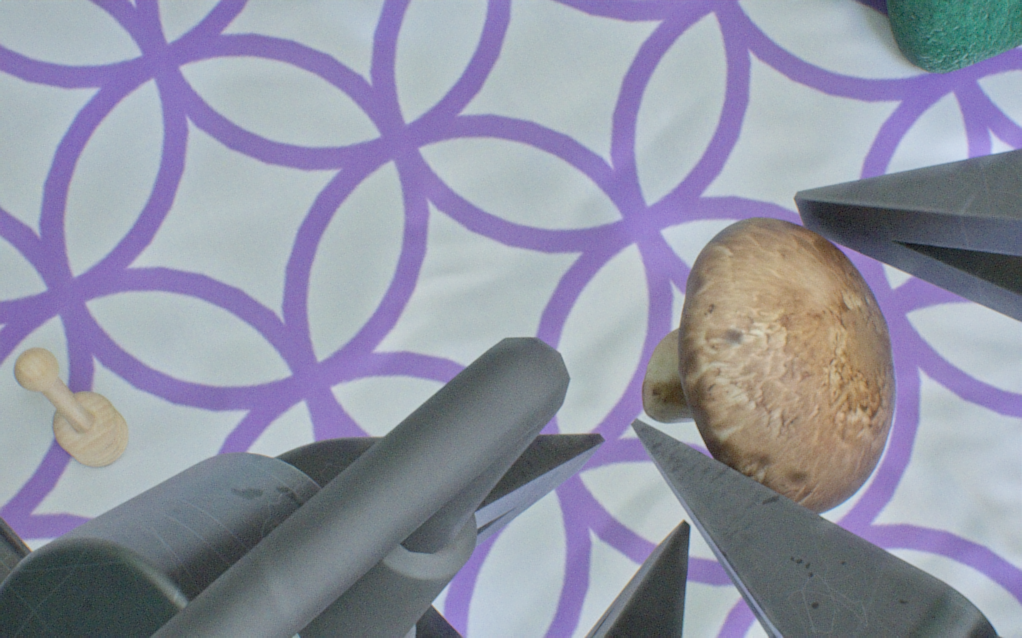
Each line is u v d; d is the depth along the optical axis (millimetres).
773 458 329
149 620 152
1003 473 684
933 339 694
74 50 710
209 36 712
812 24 718
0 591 157
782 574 300
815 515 304
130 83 707
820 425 329
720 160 706
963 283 345
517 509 315
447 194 701
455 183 702
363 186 701
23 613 156
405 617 137
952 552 678
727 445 329
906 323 695
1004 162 327
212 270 693
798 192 352
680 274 697
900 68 715
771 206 703
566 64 713
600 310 693
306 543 112
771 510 309
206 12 714
